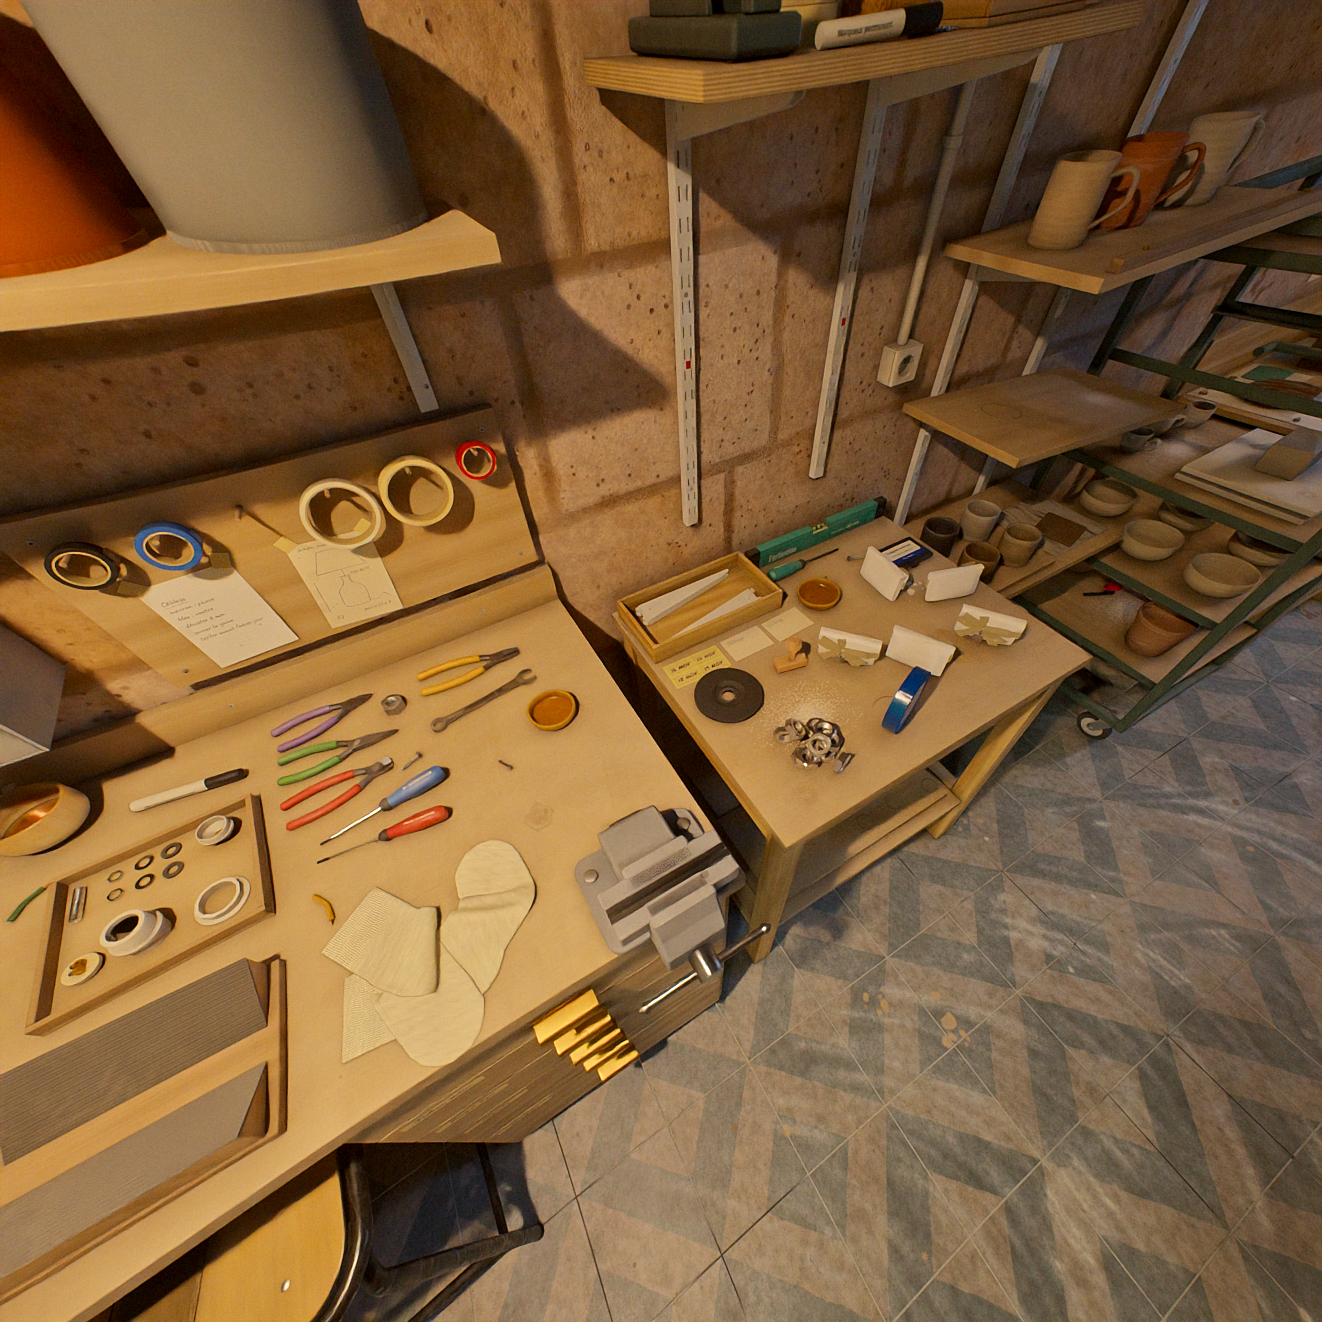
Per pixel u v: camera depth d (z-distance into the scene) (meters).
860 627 1.127
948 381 1.268
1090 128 1.031
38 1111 0.566
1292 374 1.832
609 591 1.153
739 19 0.484
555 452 0.898
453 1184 1.204
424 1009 0.621
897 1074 1.293
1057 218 0.908
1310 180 1.347
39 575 0.661
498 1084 0.802
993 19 0.585
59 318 0.393
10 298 0.379
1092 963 1.429
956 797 1.480
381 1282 0.706
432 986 0.625
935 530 1.425
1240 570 1.478
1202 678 1.840
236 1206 0.538
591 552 1.063
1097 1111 1.248
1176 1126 1.233
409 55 0.565
